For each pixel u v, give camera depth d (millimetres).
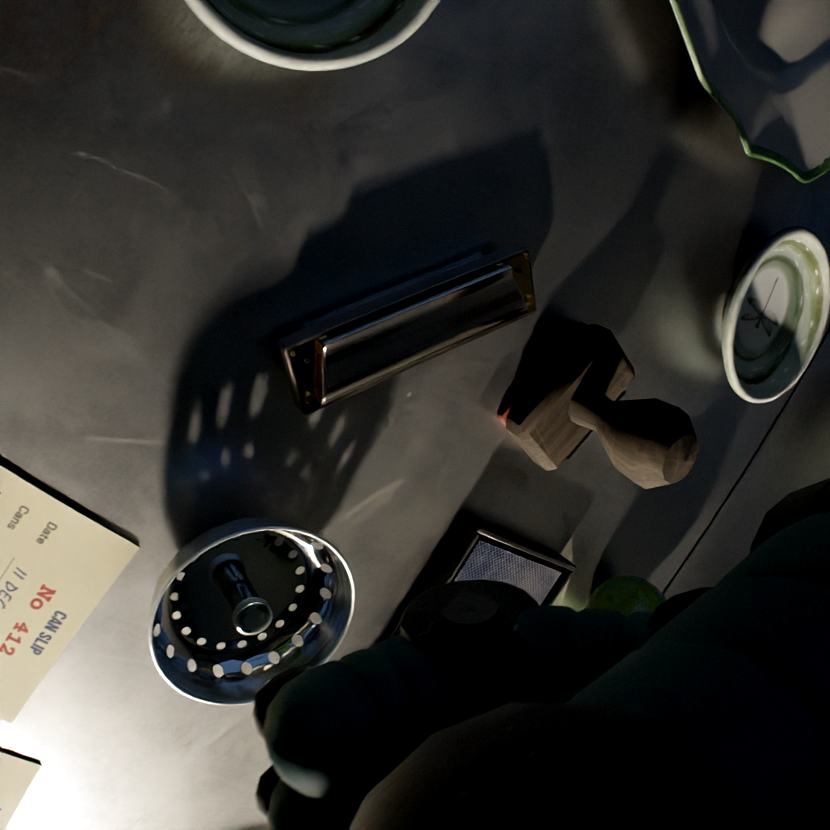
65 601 259
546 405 312
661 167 325
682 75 312
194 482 270
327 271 266
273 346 267
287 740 65
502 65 269
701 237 353
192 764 318
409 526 327
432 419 312
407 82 254
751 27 318
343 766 64
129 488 258
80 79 203
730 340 355
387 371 272
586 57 285
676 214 340
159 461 261
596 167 307
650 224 334
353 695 66
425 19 224
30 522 242
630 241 331
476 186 283
